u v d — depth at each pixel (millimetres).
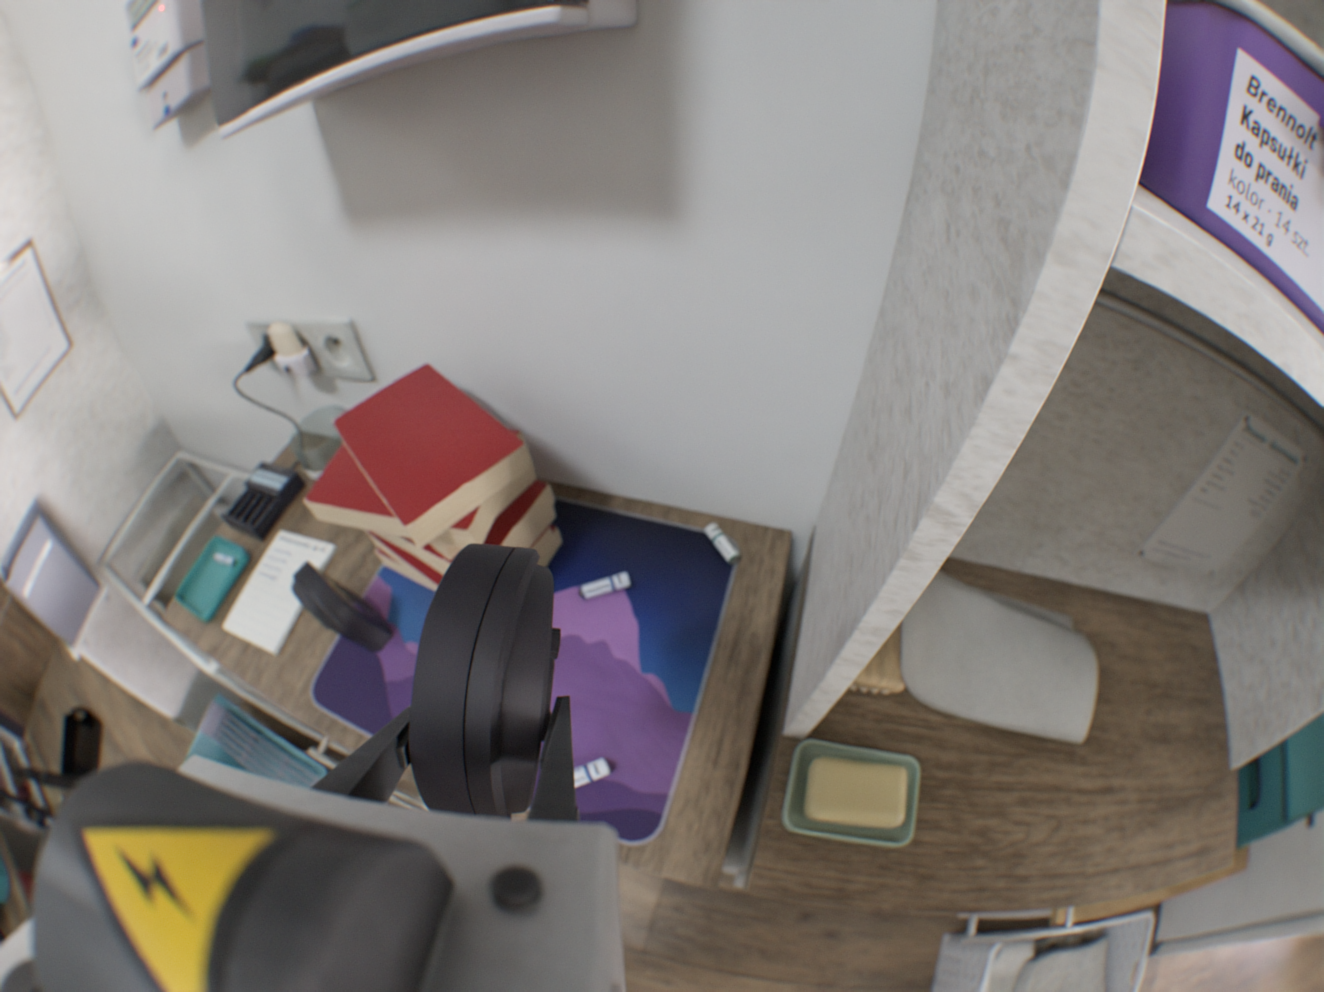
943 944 832
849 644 248
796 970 840
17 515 401
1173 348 255
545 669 124
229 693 1142
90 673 1113
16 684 780
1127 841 290
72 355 509
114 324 600
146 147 280
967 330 146
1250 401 241
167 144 286
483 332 449
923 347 201
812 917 922
